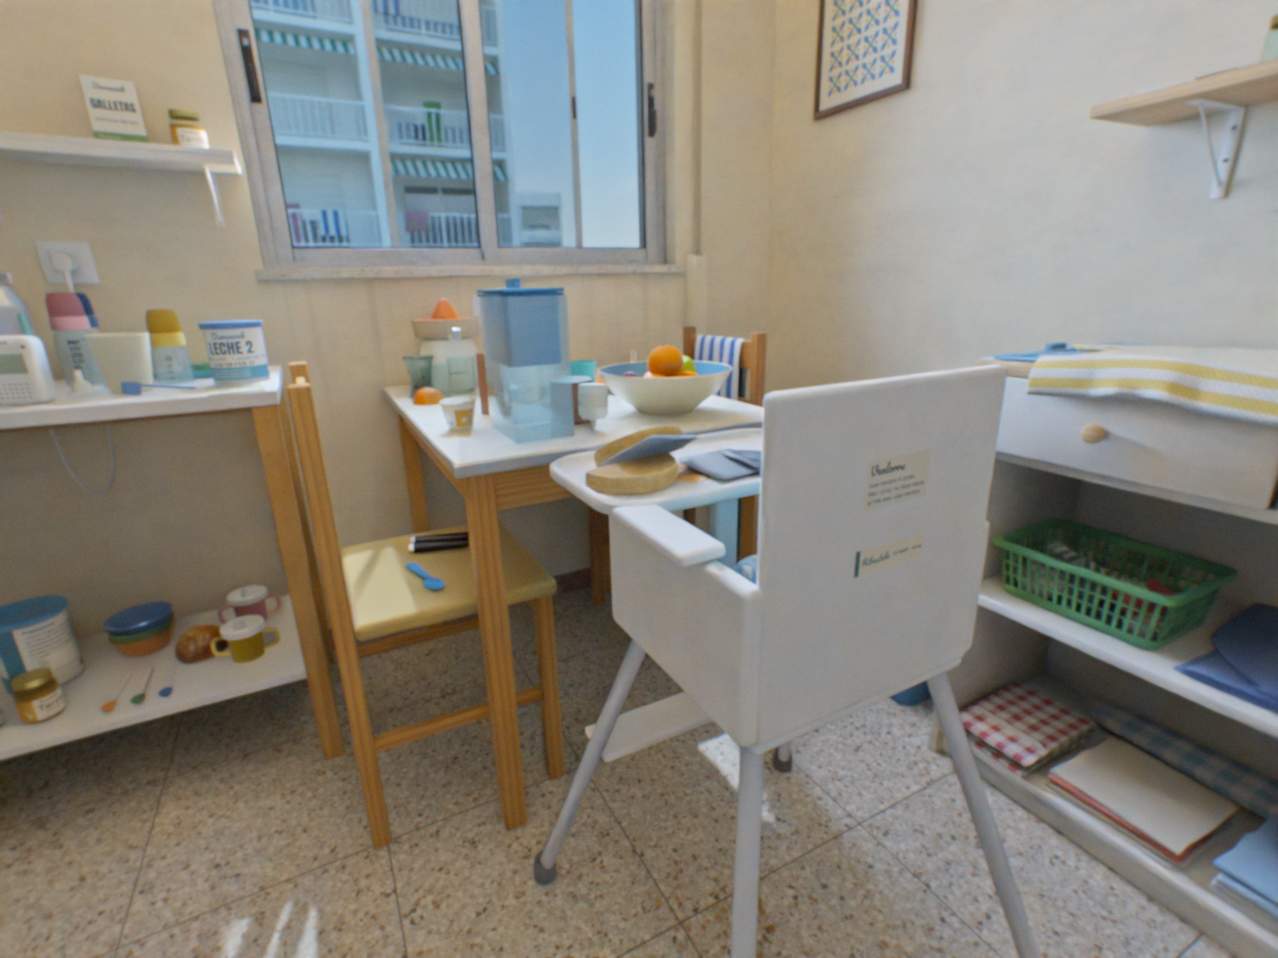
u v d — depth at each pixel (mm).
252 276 1495
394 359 1690
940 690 780
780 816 1204
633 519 704
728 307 2146
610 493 815
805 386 2103
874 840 1146
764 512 554
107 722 1182
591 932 994
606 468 839
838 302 1917
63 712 1214
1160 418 882
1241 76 925
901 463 612
